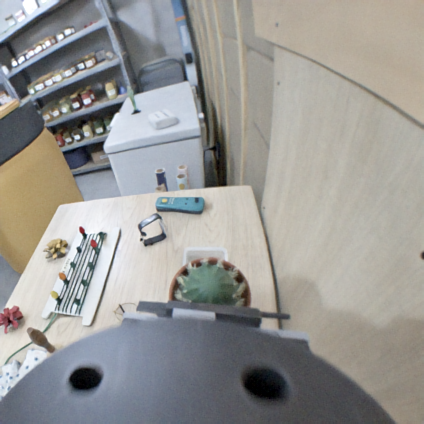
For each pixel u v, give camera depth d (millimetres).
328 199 179
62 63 2135
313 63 149
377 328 104
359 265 132
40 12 1470
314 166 201
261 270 377
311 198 219
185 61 1560
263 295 350
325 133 164
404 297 80
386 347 92
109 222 699
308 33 128
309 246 232
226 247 449
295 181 262
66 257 695
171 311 123
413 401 60
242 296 209
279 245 349
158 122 968
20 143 1323
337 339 157
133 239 607
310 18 115
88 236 690
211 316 105
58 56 2083
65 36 1712
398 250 87
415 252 72
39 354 520
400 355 78
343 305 153
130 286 523
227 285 152
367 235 120
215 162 1658
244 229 448
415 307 70
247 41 367
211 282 156
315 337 202
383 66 62
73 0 1555
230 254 435
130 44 1730
